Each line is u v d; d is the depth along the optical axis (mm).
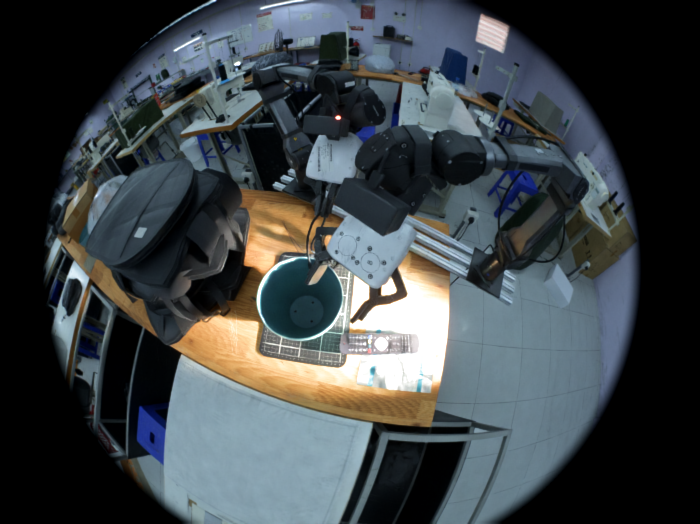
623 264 835
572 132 1444
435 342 515
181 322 439
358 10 2147
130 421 522
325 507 310
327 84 313
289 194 737
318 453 393
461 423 608
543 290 1360
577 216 1435
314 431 420
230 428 409
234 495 302
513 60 1971
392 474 616
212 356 495
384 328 535
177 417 399
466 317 1297
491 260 515
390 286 587
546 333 1191
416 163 223
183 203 329
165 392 870
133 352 934
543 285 1381
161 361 870
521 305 1314
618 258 898
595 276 1308
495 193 1850
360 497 341
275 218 695
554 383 986
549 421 836
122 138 1151
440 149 225
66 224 468
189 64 3247
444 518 607
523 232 394
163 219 303
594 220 820
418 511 533
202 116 1204
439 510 407
